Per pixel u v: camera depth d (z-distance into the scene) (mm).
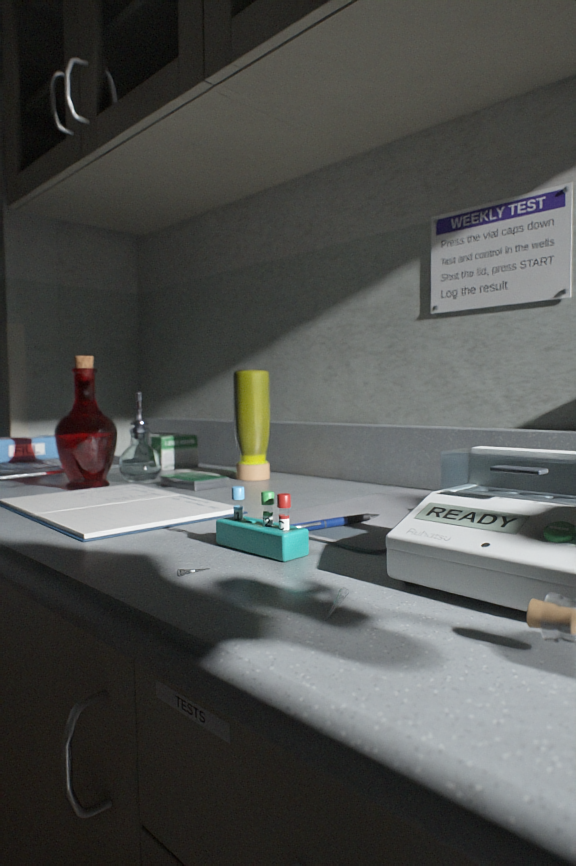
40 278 1356
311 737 284
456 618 393
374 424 1007
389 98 813
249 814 360
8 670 651
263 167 1056
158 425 1458
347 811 302
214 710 380
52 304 1378
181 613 408
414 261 941
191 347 1377
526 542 402
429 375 933
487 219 847
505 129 825
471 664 325
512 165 821
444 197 897
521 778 227
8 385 1317
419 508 485
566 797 216
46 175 1114
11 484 1037
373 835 291
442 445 901
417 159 927
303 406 1132
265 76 754
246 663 331
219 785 380
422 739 254
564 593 367
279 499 544
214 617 400
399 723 267
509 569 391
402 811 249
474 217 861
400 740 256
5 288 1304
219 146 965
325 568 511
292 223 1126
